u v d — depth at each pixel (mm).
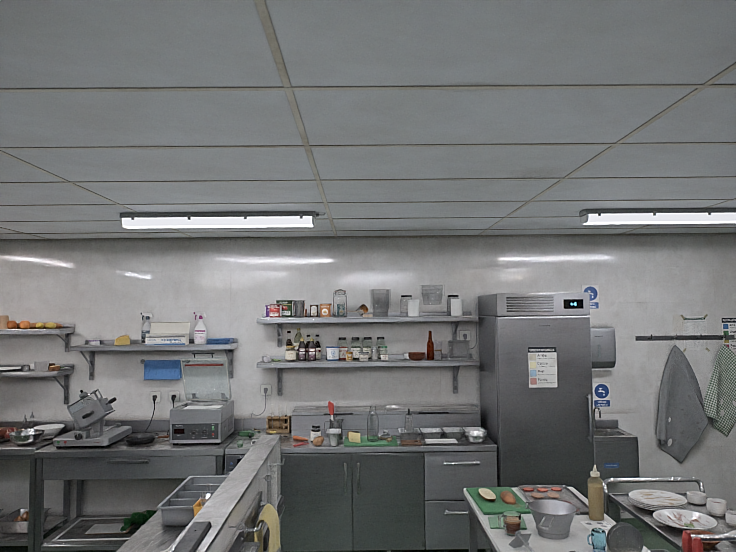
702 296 5248
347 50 1535
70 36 1442
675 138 2354
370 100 1898
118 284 5197
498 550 2462
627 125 2182
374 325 5201
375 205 3752
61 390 5137
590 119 2110
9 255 5201
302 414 4857
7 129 2153
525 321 4491
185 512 2746
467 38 1475
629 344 5216
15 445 4619
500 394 4457
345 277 5223
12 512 4830
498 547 2471
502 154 2567
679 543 2595
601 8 1335
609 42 1505
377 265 5232
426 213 4075
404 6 1318
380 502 4419
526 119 2102
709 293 5251
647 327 5227
